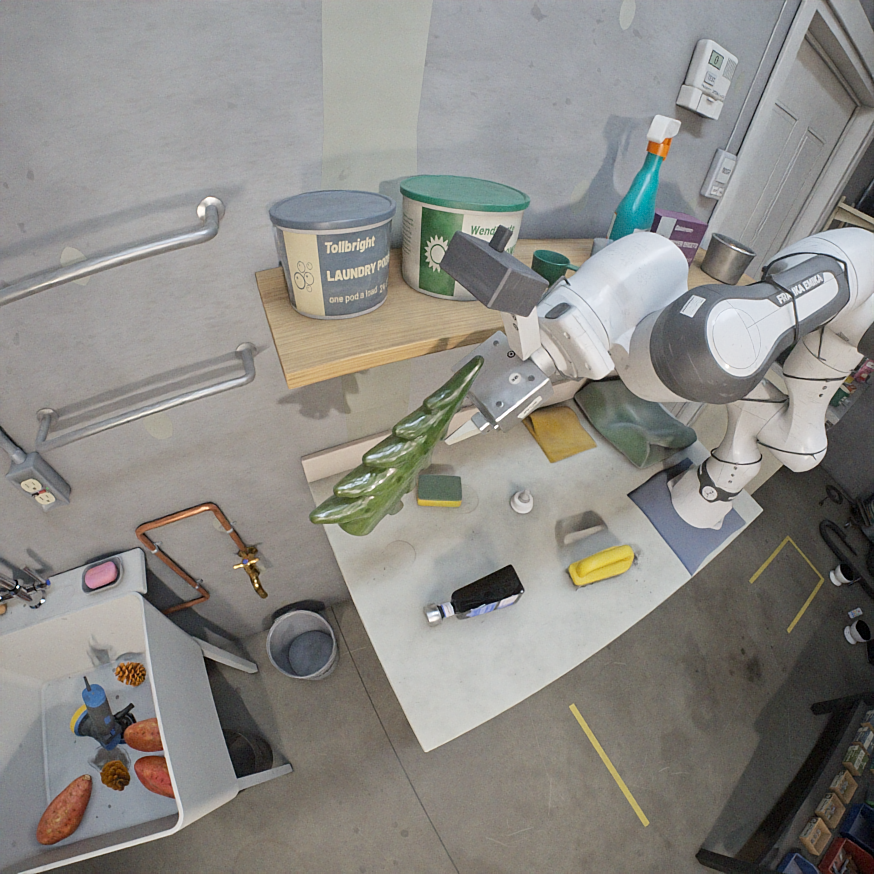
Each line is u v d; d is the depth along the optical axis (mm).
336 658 1322
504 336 379
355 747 1178
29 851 428
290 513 931
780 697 1307
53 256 318
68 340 395
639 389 370
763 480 1742
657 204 702
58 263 326
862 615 1568
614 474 952
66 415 461
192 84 274
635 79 457
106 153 279
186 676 724
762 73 503
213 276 453
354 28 297
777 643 1486
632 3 352
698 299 251
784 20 415
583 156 550
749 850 900
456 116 428
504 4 322
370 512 396
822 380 488
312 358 358
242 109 319
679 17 382
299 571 1176
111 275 375
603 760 1183
